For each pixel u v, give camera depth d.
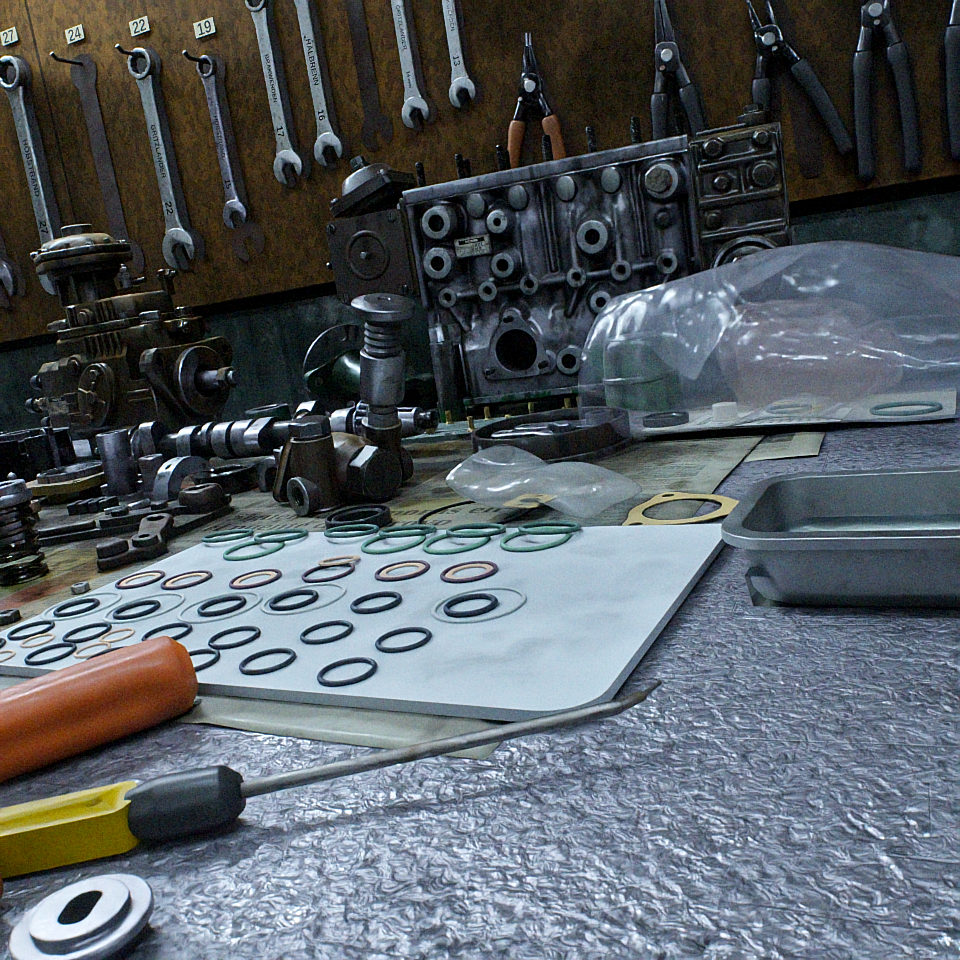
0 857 0.223
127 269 0.991
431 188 0.830
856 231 0.866
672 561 0.366
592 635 0.306
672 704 0.262
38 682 0.288
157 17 1.080
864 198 0.861
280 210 1.081
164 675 0.294
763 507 0.353
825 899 0.175
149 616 0.402
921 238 0.846
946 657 0.262
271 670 0.318
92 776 0.275
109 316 0.975
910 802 0.200
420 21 0.959
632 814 0.213
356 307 0.552
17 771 0.276
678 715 0.255
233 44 1.050
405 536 0.454
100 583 0.491
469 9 0.936
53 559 0.566
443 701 0.275
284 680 0.310
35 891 0.220
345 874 0.208
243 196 1.094
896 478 0.355
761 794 0.212
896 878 0.177
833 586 0.305
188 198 1.127
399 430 0.596
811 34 0.823
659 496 0.481
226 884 0.211
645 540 0.398
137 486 0.744
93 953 0.181
